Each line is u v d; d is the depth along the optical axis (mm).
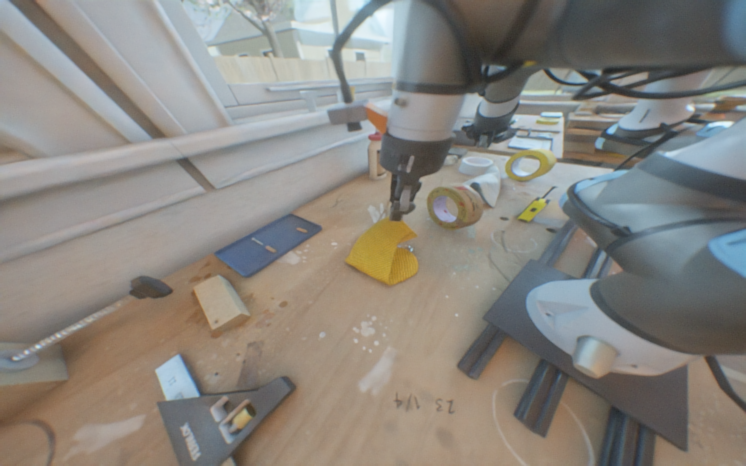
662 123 372
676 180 160
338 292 318
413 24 115
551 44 110
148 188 283
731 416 193
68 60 189
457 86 136
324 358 243
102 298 316
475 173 655
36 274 251
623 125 412
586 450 179
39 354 238
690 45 57
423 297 306
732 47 50
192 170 323
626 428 177
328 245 408
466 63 125
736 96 1094
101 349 260
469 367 217
